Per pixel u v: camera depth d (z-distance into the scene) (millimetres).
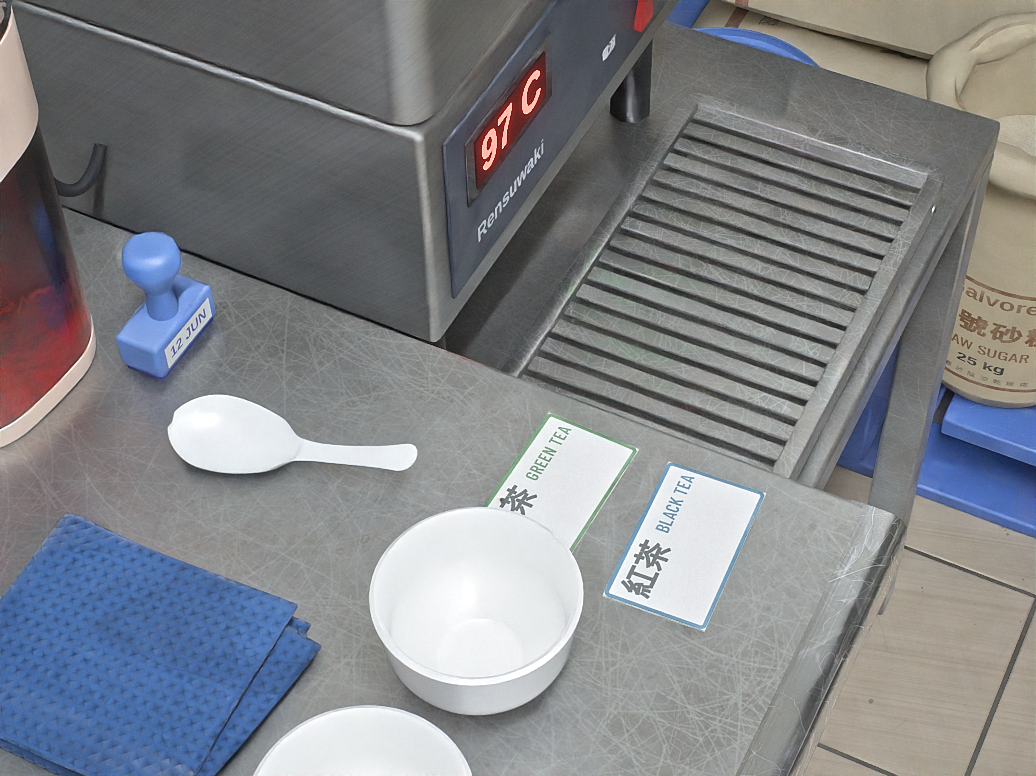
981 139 1418
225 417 951
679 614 878
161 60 1086
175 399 968
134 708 838
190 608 871
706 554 899
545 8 1132
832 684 860
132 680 847
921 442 1678
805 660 862
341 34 1001
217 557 904
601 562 899
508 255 1349
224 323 1001
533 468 934
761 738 837
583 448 942
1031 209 1666
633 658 865
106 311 1007
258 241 1168
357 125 1047
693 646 868
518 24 1102
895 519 913
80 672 850
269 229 1153
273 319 1002
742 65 1476
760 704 848
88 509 924
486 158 1113
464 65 1050
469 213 1124
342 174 1083
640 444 944
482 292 1327
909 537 1946
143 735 829
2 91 829
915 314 1566
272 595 874
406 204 1076
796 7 1988
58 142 1192
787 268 1331
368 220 1102
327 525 915
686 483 927
